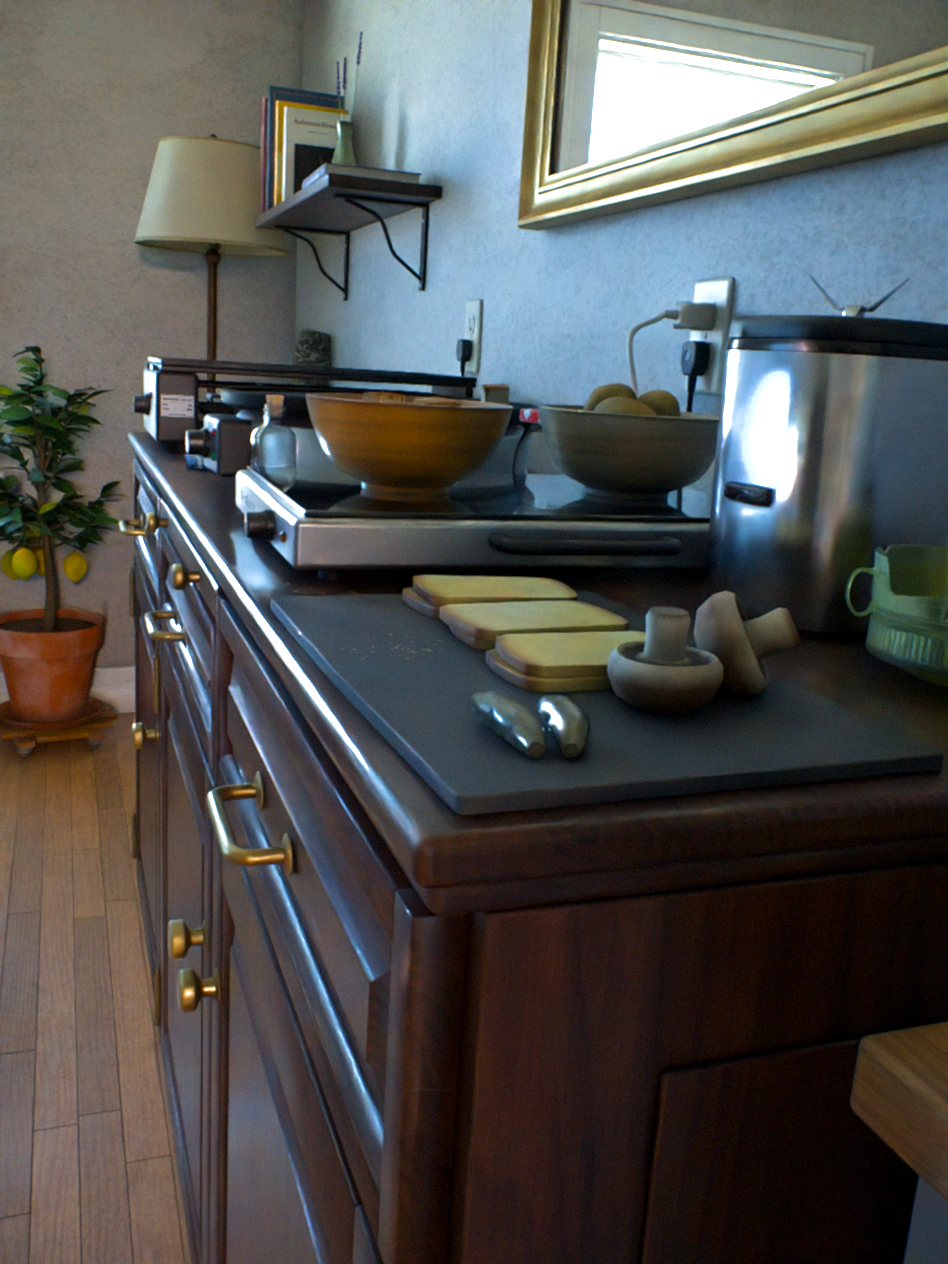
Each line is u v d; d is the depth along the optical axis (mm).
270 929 636
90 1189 1420
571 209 1362
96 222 2944
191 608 1001
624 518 757
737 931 399
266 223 2473
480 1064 375
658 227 1242
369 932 449
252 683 679
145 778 1692
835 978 420
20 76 2809
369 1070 456
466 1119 385
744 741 426
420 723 424
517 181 1619
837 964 418
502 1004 372
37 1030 1738
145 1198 1411
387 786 380
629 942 384
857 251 933
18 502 2843
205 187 2601
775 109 998
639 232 1283
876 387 602
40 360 2758
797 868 398
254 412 1111
